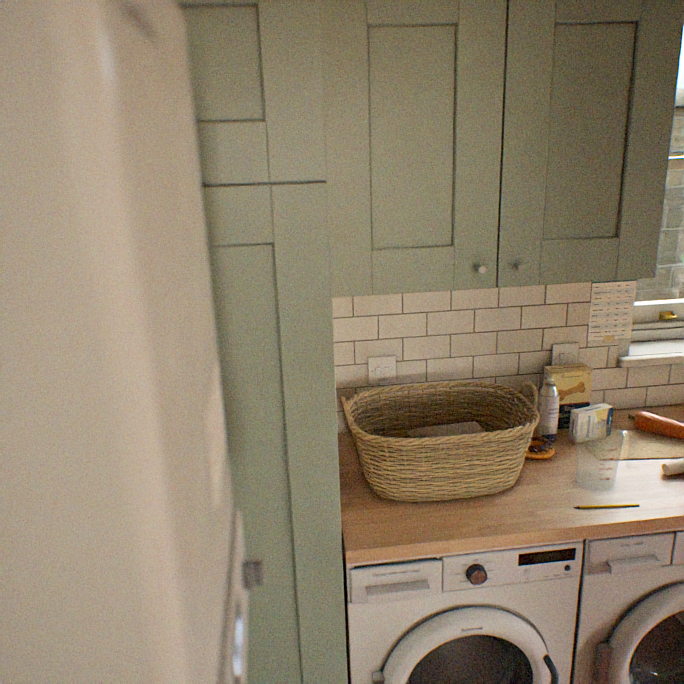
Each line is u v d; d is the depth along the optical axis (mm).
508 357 1967
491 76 1402
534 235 1524
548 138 1467
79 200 288
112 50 293
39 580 342
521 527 1453
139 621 358
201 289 591
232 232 1187
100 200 292
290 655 1502
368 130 1404
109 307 306
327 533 1407
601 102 1457
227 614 590
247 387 1290
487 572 1515
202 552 475
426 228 1493
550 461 1753
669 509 1503
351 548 1398
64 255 294
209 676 466
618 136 1486
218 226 1181
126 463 330
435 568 1482
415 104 1407
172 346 403
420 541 1415
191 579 415
